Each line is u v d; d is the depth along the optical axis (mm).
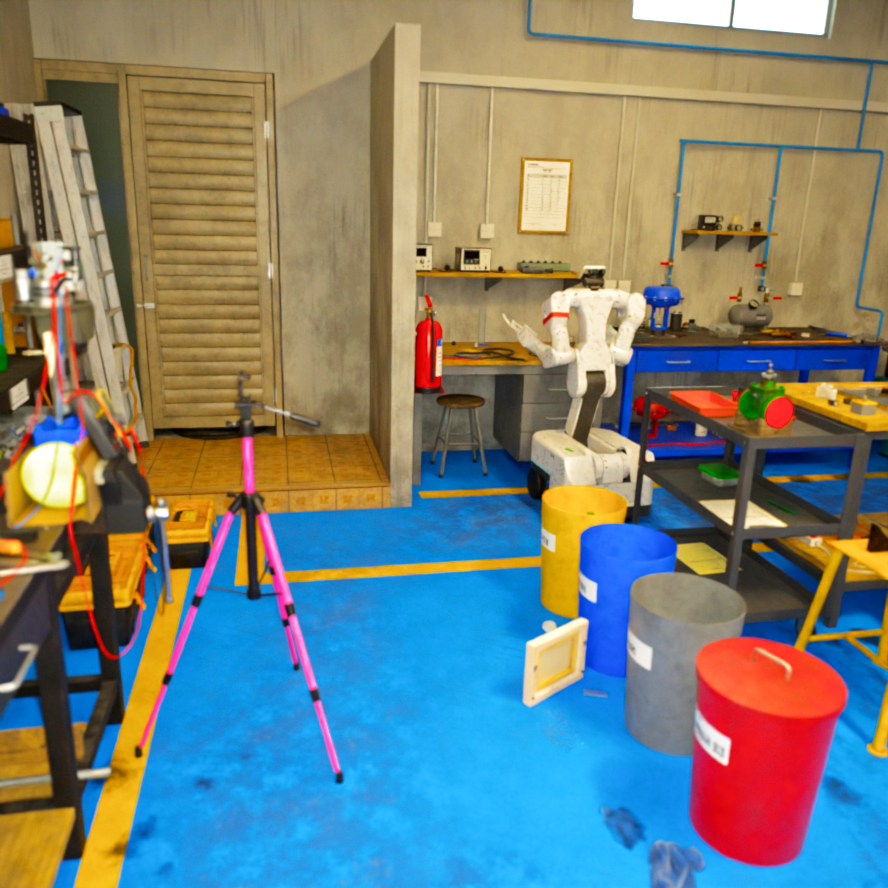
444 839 2040
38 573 1638
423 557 3703
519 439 4802
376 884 1897
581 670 2754
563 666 2725
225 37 4411
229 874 1912
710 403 3367
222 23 4389
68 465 1906
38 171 3187
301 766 2290
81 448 1834
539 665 2594
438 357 4191
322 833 2047
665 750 2386
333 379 5078
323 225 4800
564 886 1908
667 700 2333
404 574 3522
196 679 2695
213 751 2342
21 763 2028
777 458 5434
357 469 4489
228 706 2555
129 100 4361
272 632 3008
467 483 4738
